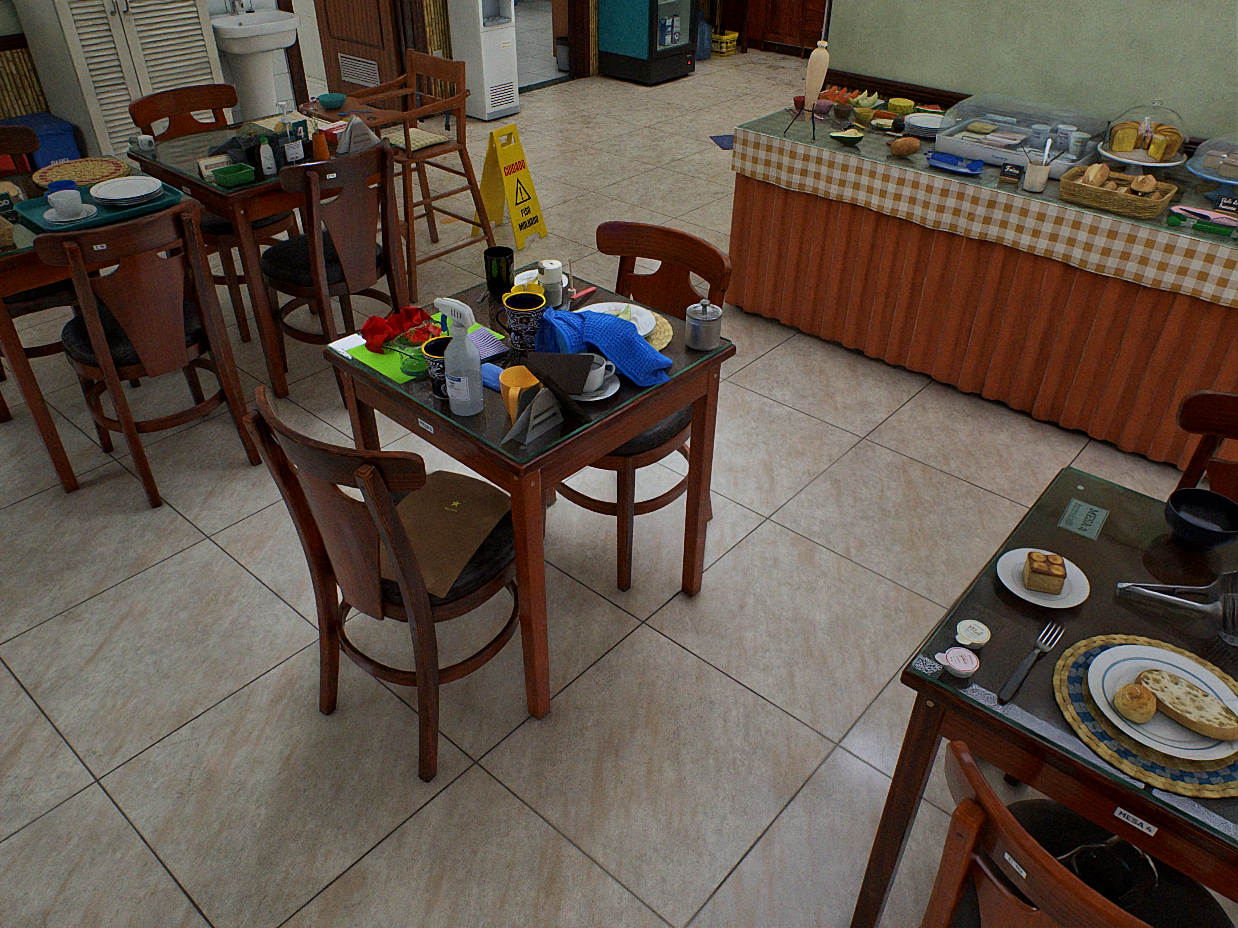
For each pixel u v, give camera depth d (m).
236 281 3.643
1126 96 3.357
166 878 1.902
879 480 3.047
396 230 3.520
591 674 2.357
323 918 1.837
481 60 6.138
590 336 1.929
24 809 2.027
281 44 5.041
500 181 4.633
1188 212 2.858
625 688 2.321
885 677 2.360
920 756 1.442
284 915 1.841
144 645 2.422
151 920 1.830
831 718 2.252
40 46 4.403
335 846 1.964
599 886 1.898
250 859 1.938
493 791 2.077
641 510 2.513
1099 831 1.464
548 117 6.486
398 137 3.976
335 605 2.111
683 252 2.466
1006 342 3.278
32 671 2.346
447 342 1.943
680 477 3.049
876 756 2.164
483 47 6.096
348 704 2.271
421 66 4.013
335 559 1.911
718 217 4.960
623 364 1.957
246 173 2.984
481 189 4.532
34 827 1.992
